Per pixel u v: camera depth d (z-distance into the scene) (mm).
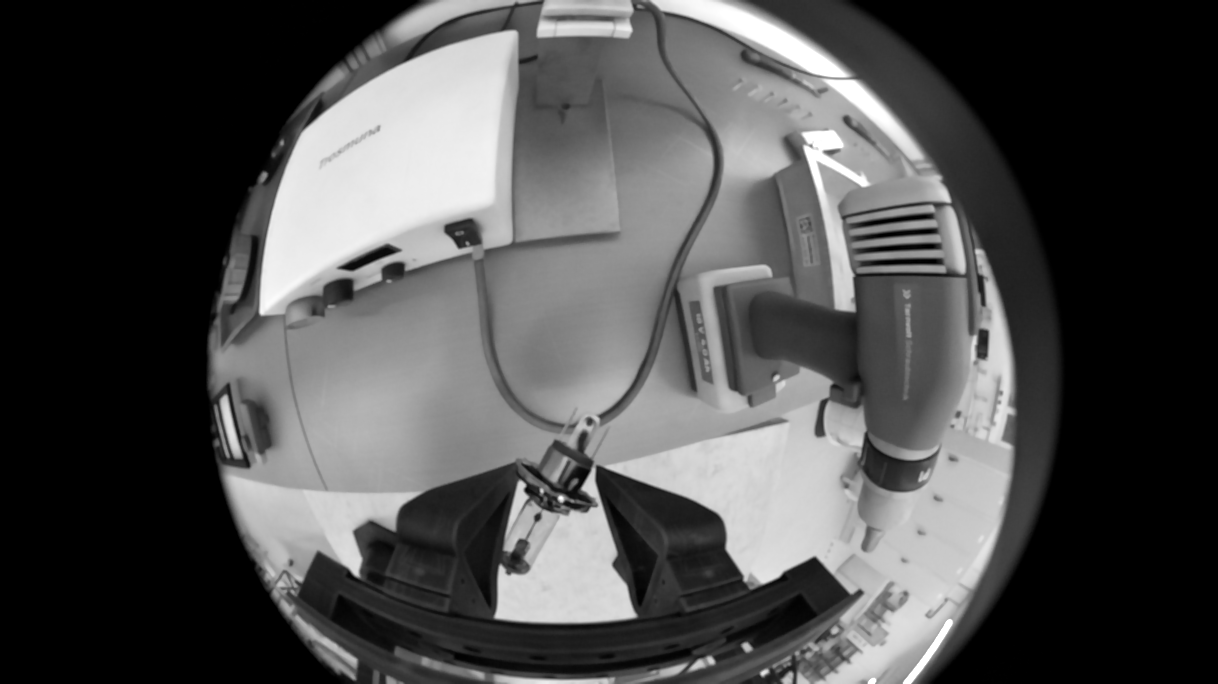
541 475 111
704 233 254
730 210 257
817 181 205
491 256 204
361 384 180
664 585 62
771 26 164
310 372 150
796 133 242
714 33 191
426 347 200
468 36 101
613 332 247
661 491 97
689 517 73
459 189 107
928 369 65
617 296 242
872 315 89
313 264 77
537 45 147
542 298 224
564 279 226
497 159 114
